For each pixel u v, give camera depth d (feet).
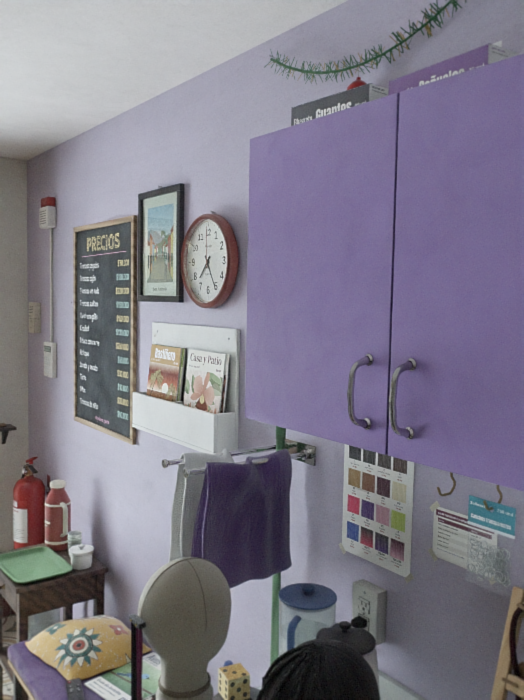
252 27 5.562
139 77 6.880
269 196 4.417
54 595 8.360
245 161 6.152
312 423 4.130
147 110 7.683
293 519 5.728
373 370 3.700
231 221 6.363
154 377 7.443
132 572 8.348
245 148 6.146
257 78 5.969
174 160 7.211
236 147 6.262
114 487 8.717
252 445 6.187
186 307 7.091
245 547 5.095
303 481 5.606
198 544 5.077
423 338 3.411
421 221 3.401
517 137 2.956
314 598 4.874
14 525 10.475
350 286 3.828
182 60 6.365
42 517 10.556
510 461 3.029
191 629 4.124
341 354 3.903
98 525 9.183
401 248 3.513
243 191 6.191
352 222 3.800
